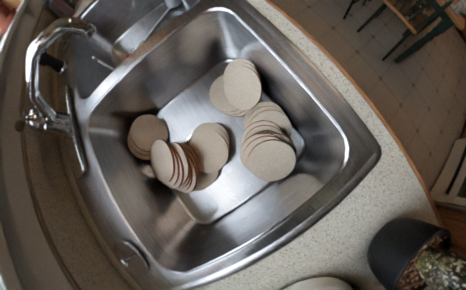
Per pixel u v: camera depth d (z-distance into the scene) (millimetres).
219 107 407
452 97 1101
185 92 439
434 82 1156
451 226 440
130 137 339
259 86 352
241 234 221
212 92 417
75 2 342
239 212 321
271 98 422
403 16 832
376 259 132
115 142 302
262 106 378
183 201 365
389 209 186
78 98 255
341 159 223
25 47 184
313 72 244
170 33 277
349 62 1233
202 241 268
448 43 1278
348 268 163
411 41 1280
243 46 352
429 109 1093
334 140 251
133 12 479
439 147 992
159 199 310
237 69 371
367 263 161
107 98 266
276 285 163
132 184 271
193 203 364
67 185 198
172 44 297
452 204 558
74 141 213
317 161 296
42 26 265
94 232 181
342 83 242
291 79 261
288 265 174
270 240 186
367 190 199
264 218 231
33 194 107
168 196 343
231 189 372
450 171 781
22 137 134
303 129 363
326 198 199
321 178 231
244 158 336
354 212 191
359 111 230
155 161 340
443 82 1150
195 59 379
